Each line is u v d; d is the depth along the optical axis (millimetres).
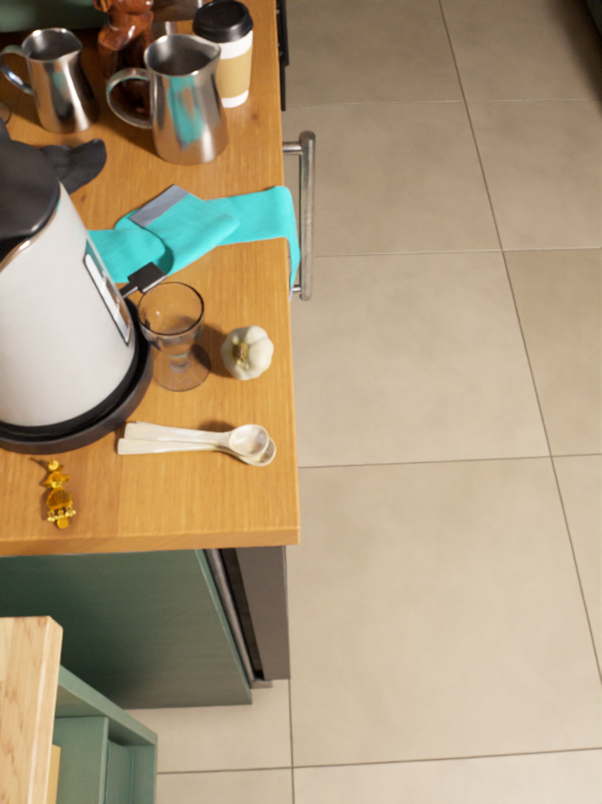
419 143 2179
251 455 625
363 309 1873
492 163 2138
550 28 2472
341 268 1940
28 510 621
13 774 537
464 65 2366
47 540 612
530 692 1415
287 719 1392
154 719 1391
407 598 1508
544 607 1498
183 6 884
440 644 1462
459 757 1360
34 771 541
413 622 1484
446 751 1363
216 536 620
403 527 1584
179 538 620
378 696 1413
